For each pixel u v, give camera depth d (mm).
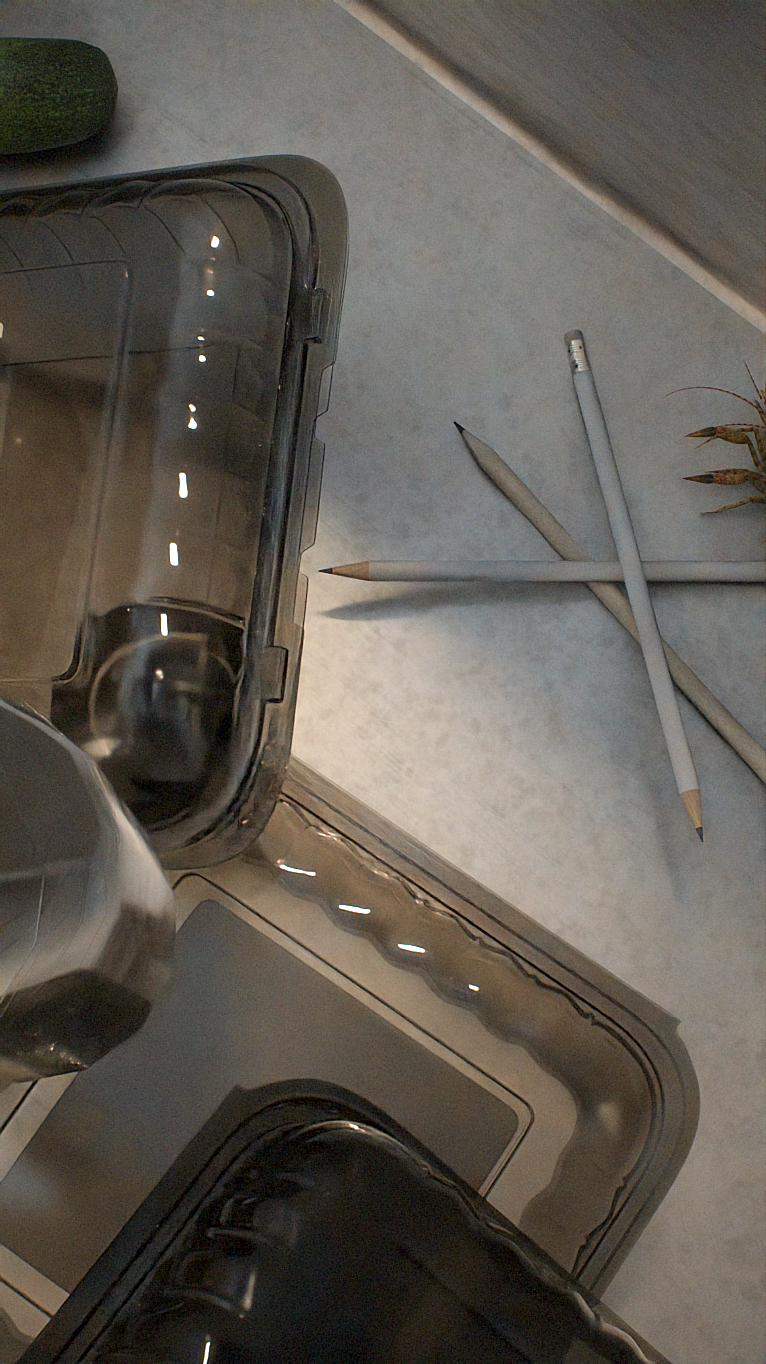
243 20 776
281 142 766
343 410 743
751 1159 687
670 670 716
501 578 714
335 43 774
